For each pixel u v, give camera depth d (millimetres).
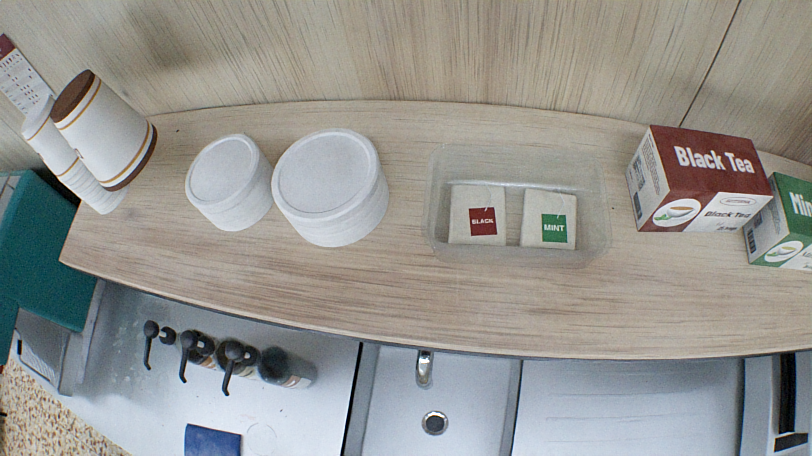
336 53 363
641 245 307
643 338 272
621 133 362
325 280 330
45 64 360
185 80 412
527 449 661
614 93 344
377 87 403
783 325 244
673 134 268
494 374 914
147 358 533
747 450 503
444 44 337
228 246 357
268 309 324
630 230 315
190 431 720
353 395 777
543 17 287
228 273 344
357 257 336
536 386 716
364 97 420
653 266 297
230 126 432
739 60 247
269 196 365
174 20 321
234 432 732
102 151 279
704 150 257
